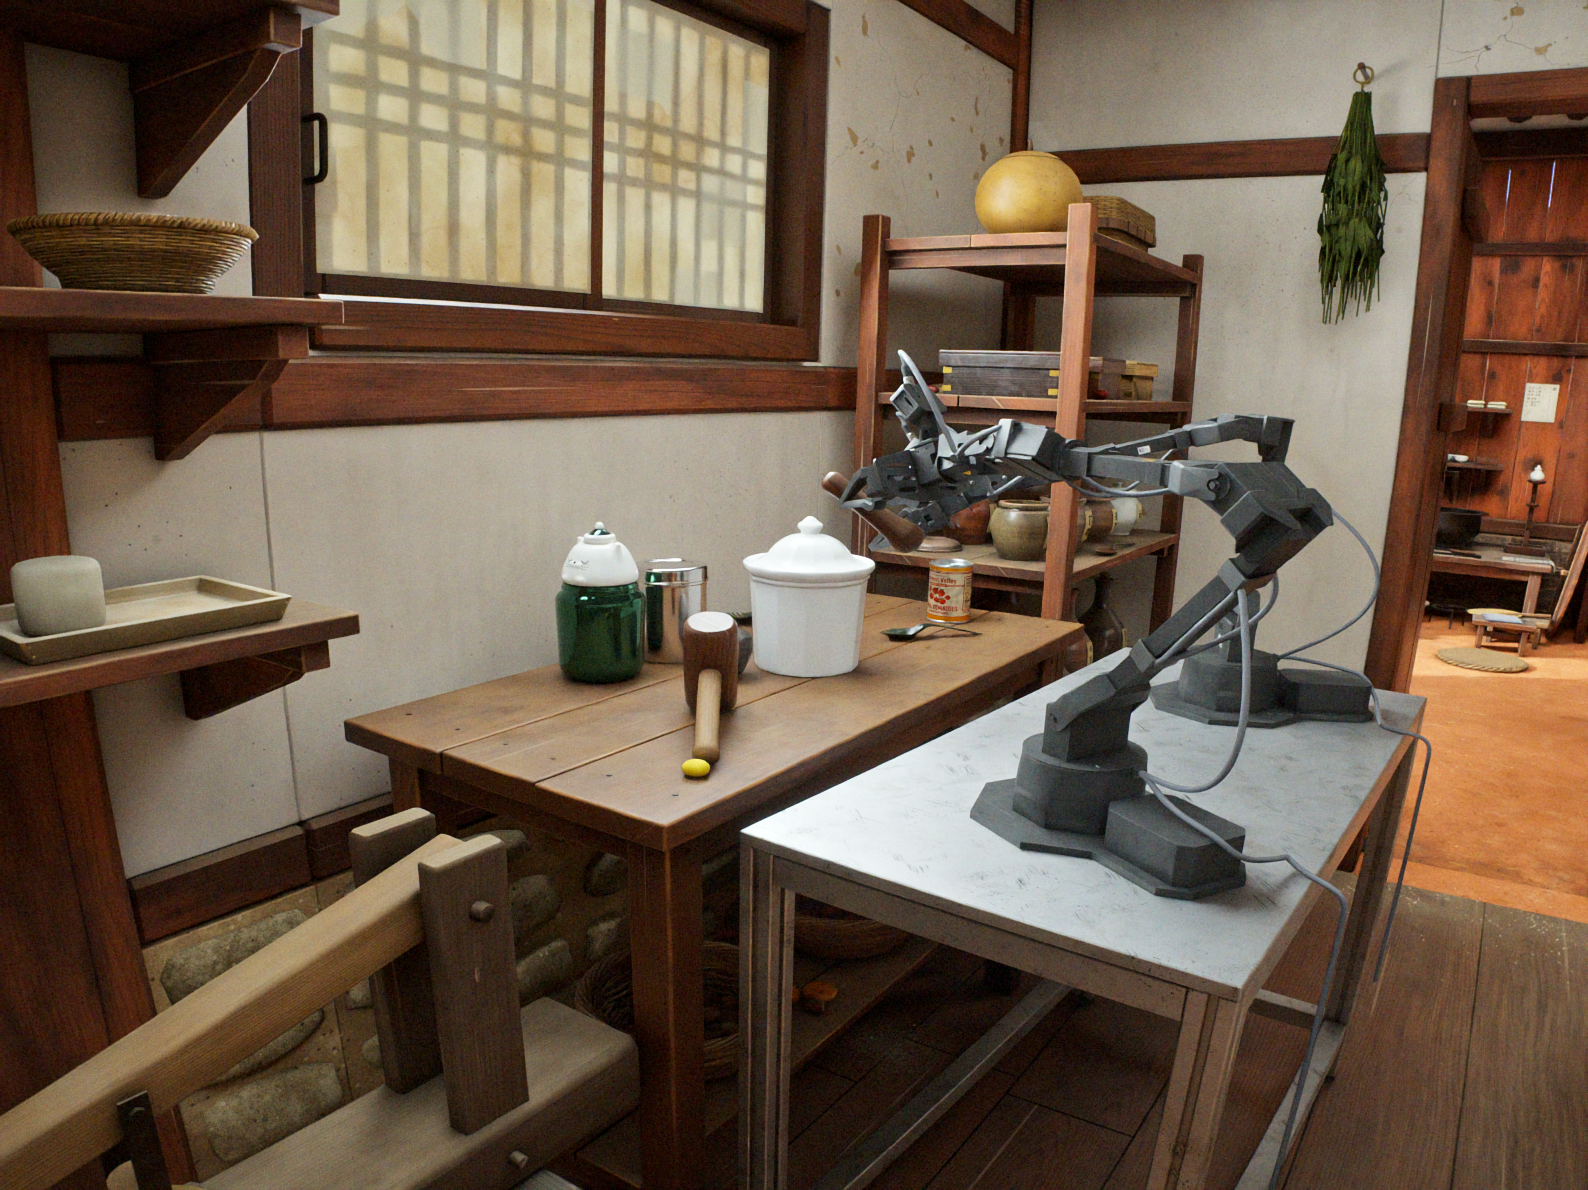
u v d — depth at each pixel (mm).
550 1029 1102
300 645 953
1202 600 915
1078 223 1758
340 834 1331
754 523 1978
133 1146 688
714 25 1748
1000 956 896
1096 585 2495
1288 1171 1484
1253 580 870
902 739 1440
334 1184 851
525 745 1184
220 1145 1231
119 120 975
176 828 1159
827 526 2182
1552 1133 1540
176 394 1024
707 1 1690
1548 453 5334
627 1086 1091
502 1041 945
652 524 1751
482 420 1432
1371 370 2269
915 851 1008
